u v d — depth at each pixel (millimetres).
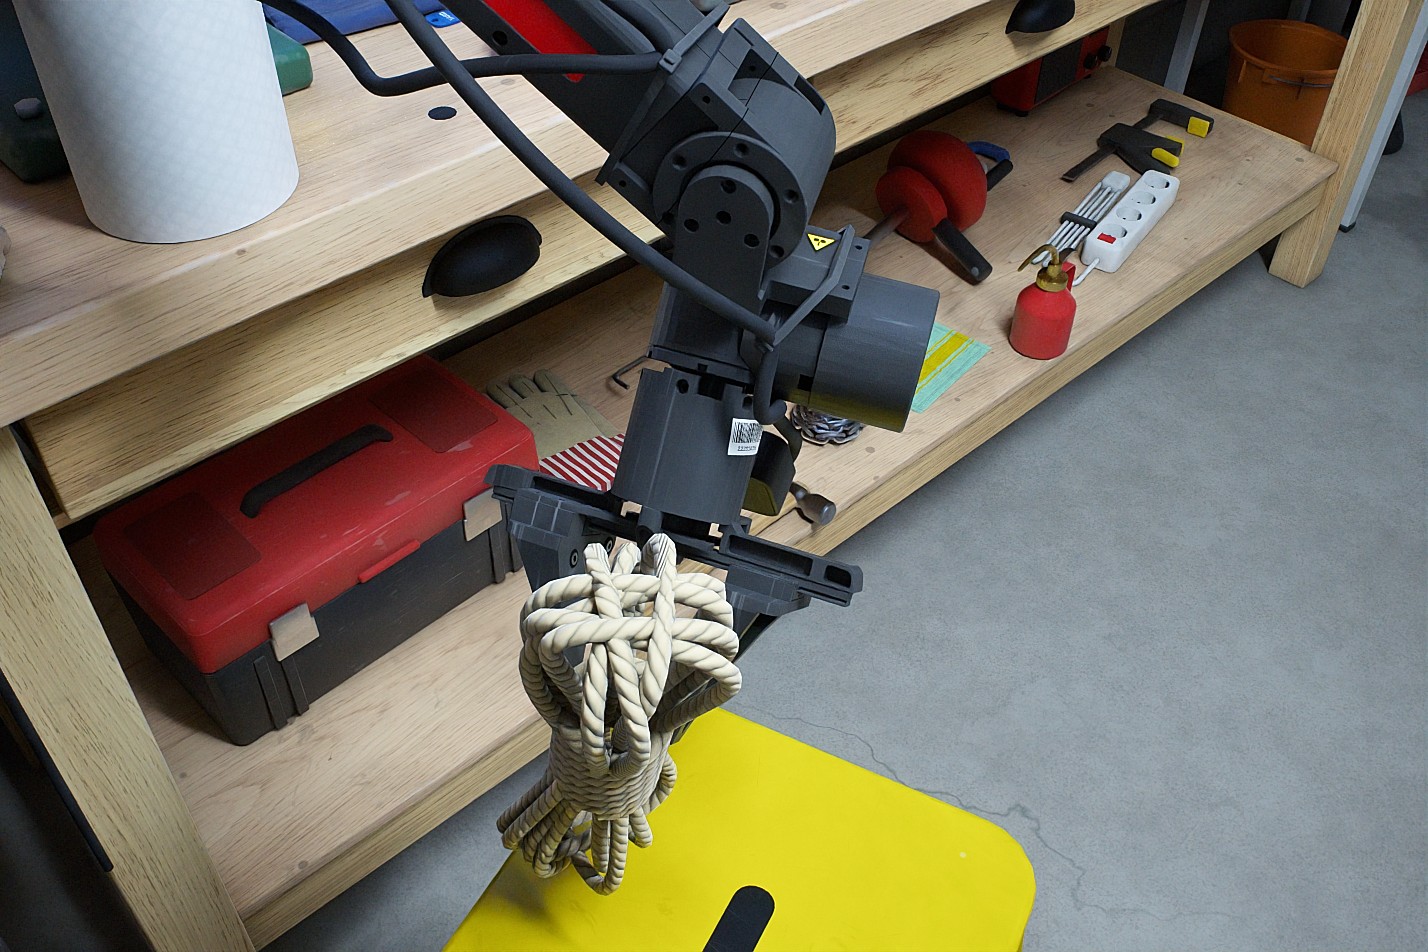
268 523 1234
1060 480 1919
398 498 1261
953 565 1789
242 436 868
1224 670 1658
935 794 1518
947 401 1664
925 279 1867
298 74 855
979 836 739
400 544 1271
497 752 1302
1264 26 2582
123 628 1369
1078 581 1770
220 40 675
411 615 1342
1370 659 1673
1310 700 1624
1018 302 1709
